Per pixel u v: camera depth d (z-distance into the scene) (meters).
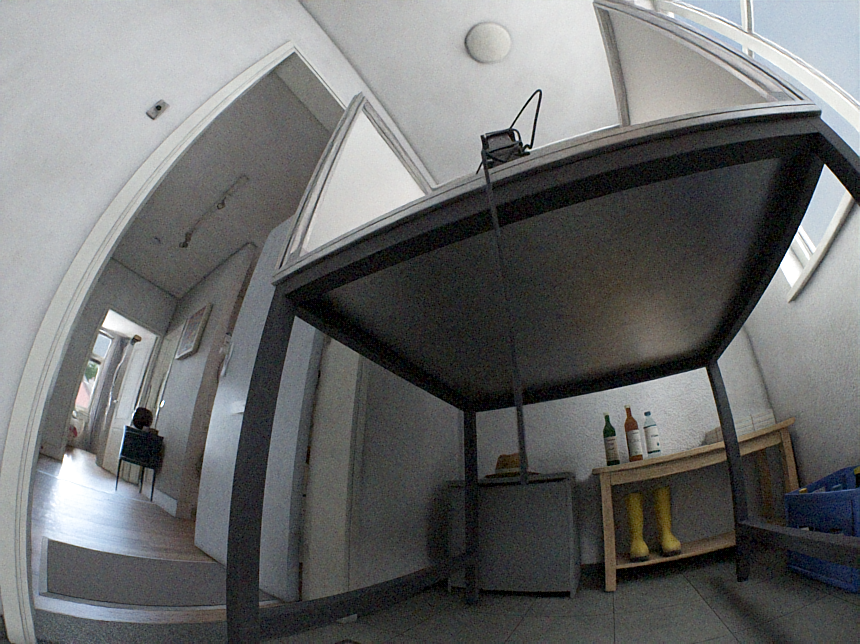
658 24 0.446
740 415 1.095
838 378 0.515
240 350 1.610
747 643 0.242
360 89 1.637
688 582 0.707
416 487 1.299
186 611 0.510
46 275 0.309
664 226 0.448
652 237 0.475
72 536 0.558
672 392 1.336
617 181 0.343
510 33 1.397
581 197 0.374
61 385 2.092
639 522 1.048
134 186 0.487
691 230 0.446
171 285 3.599
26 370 0.252
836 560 0.160
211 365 2.387
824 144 0.175
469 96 1.816
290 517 0.939
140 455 1.996
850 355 0.450
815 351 0.649
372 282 0.613
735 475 0.703
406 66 1.624
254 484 0.425
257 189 2.436
